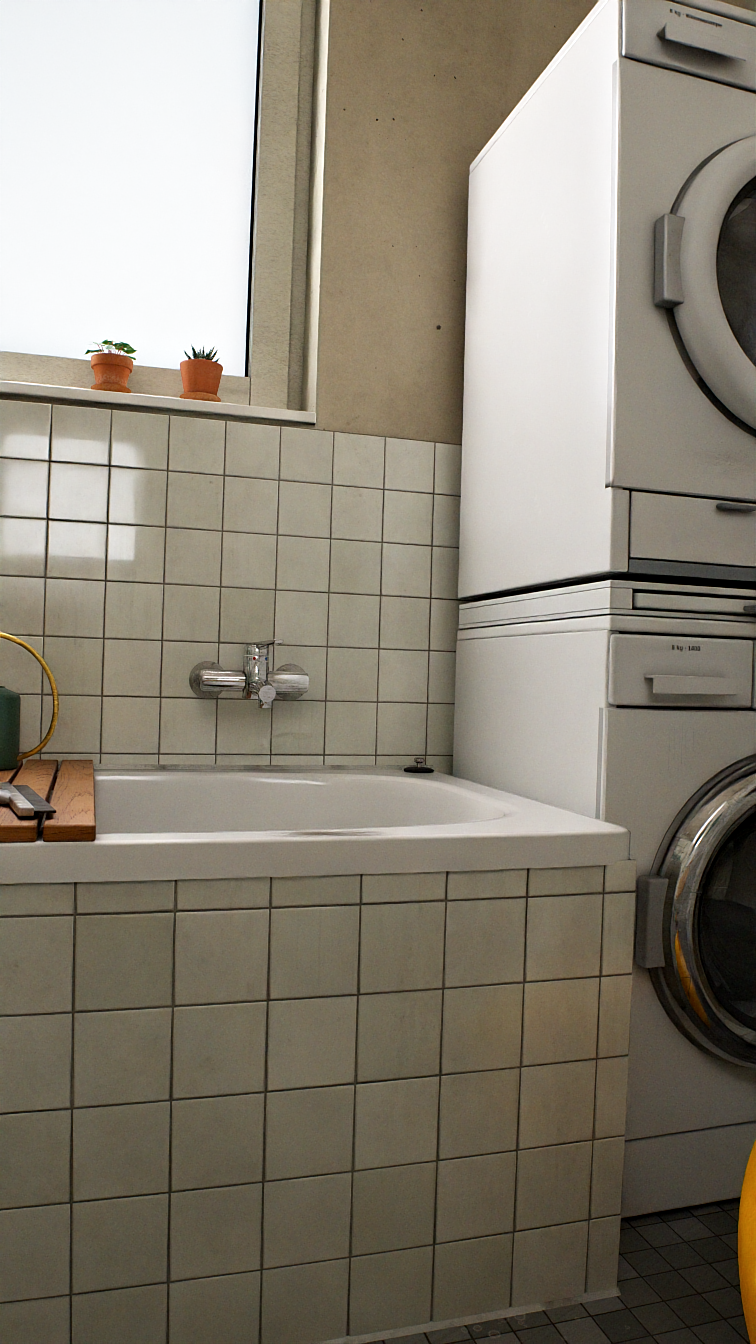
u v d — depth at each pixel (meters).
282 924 1.012
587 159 1.338
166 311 1.815
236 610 1.711
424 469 1.810
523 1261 1.099
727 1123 1.323
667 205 1.277
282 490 1.732
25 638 1.609
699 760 1.300
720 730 1.309
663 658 1.277
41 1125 0.943
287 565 1.737
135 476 1.657
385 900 1.044
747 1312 0.837
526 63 1.876
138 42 1.791
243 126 1.852
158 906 0.974
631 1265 1.194
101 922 0.958
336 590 1.764
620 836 1.129
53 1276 0.947
